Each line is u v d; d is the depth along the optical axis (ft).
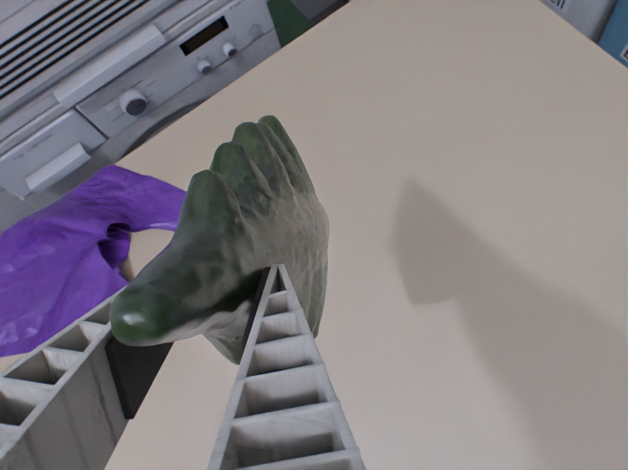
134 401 0.335
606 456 1.675
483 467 1.725
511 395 1.787
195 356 2.034
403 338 1.918
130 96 2.894
